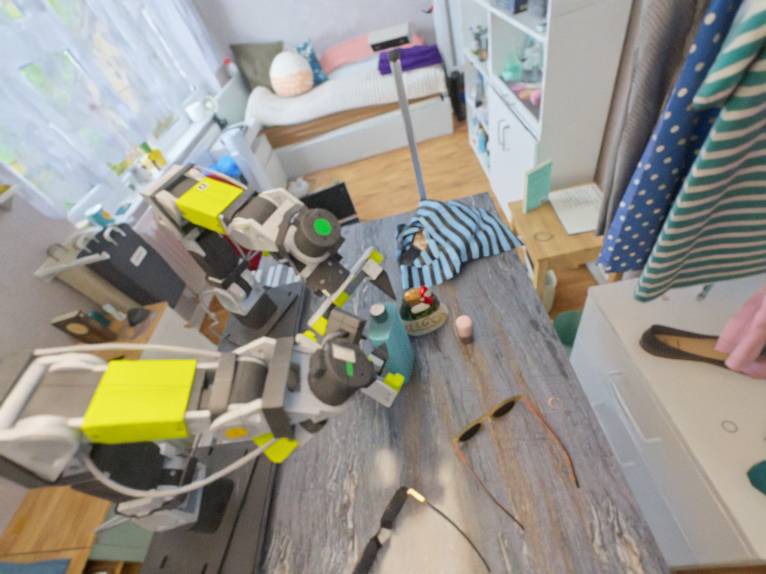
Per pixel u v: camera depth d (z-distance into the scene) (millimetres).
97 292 1587
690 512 652
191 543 530
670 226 483
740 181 446
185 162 2472
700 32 371
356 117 3162
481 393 619
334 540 529
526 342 661
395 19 3410
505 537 475
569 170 1514
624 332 775
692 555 676
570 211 1402
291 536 548
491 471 533
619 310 813
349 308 850
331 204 2636
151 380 321
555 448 530
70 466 331
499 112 1832
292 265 489
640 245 609
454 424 595
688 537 676
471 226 828
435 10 3085
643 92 466
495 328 700
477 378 640
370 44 698
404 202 2711
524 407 583
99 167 1798
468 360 669
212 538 527
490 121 2065
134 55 2213
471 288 787
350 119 3173
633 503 463
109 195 2043
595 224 1318
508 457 539
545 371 614
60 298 1545
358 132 3219
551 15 1097
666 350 694
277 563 529
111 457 376
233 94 3368
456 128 3321
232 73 3479
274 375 324
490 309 734
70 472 340
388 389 441
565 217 1387
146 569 531
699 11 403
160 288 1679
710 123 471
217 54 3256
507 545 469
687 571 1010
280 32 3448
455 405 617
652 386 686
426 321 709
